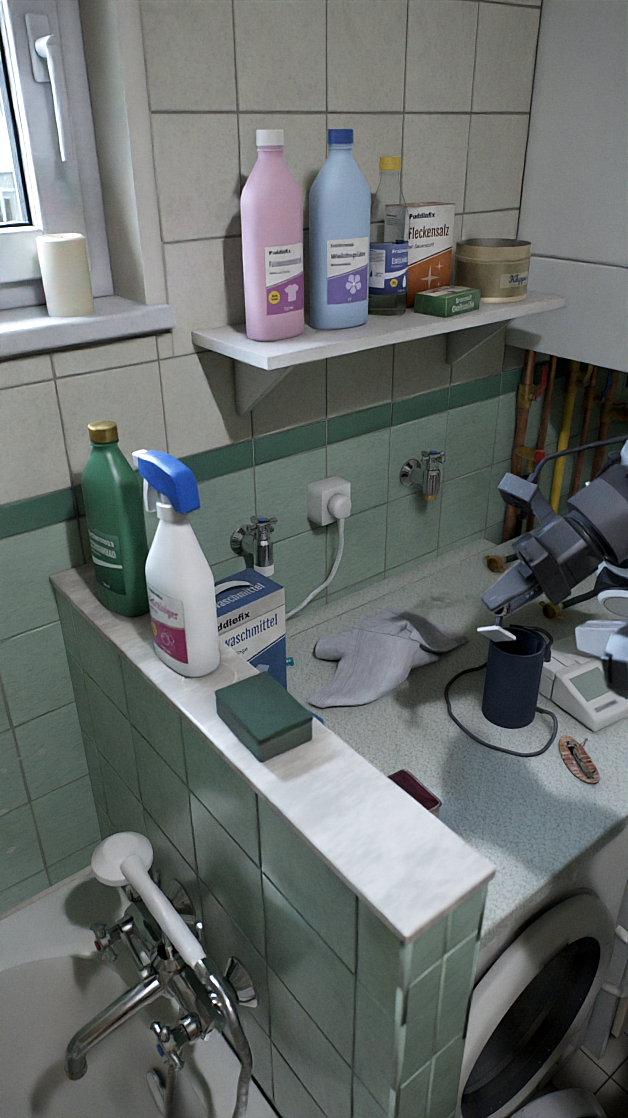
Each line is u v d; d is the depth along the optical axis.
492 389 1.601
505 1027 1.421
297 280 1.057
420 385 1.467
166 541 0.858
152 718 0.971
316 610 1.511
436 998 0.715
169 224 1.053
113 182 1.054
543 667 1.256
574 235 1.381
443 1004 0.730
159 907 0.956
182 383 1.154
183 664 0.910
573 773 1.119
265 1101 1.063
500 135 1.359
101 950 1.030
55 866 1.350
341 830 0.717
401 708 1.254
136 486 0.961
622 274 1.333
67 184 1.032
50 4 0.945
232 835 0.873
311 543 1.444
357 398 1.380
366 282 1.122
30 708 1.200
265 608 1.185
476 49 1.260
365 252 1.099
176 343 1.124
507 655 1.151
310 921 0.774
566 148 1.344
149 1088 1.180
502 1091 1.326
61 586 1.107
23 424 1.031
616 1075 1.617
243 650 1.185
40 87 0.971
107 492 0.949
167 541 0.857
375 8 1.122
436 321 1.171
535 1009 1.420
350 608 1.516
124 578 1.003
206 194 1.069
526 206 1.438
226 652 0.963
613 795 1.087
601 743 1.178
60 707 1.236
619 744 1.176
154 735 0.984
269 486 1.331
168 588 0.869
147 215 1.038
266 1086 1.055
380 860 0.688
